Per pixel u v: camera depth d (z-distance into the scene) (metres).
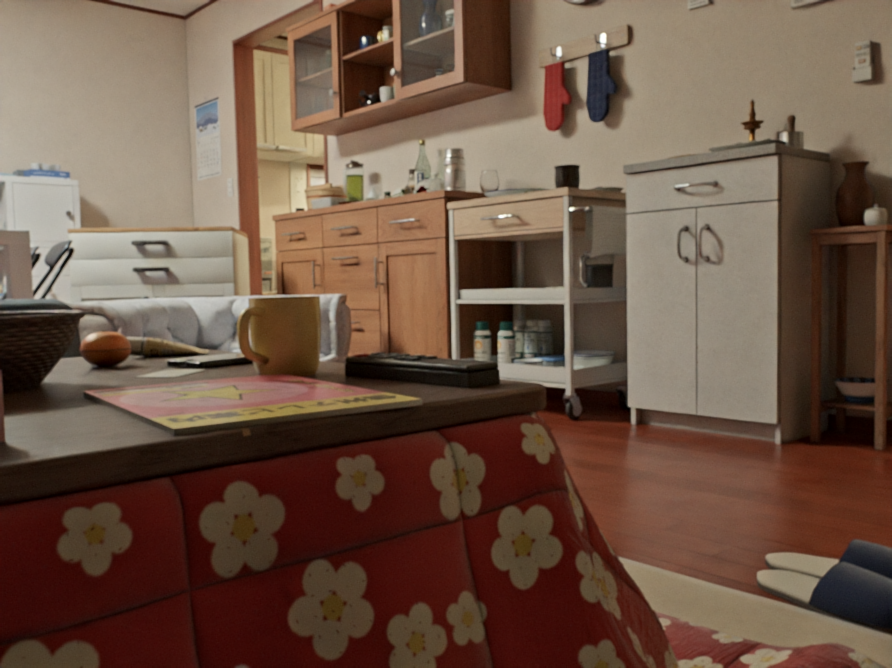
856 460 2.180
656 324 2.674
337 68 4.013
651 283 2.679
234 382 0.854
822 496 1.834
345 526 0.626
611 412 3.053
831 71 2.553
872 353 2.512
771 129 2.706
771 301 2.380
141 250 3.971
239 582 0.570
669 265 2.625
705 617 1.172
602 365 2.955
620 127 3.148
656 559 1.449
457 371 0.813
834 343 2.595
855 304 2.541
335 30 4.006
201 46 5.684
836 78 2.543
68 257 3.134
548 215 2.865
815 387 2.417
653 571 1.356
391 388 0.816
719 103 2.838
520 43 3.501
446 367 0.822
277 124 5.957
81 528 0.507
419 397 0.747
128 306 2.915
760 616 1.167
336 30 4.000
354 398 0.713
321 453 0.640
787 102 2.661
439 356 3.395
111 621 0.510
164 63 5.755
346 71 4.033
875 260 2.489
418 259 3.471
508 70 3.530
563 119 3.294
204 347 3.391
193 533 0.552
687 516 1.705
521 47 3.498
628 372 2.768
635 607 0.867
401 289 3.568
